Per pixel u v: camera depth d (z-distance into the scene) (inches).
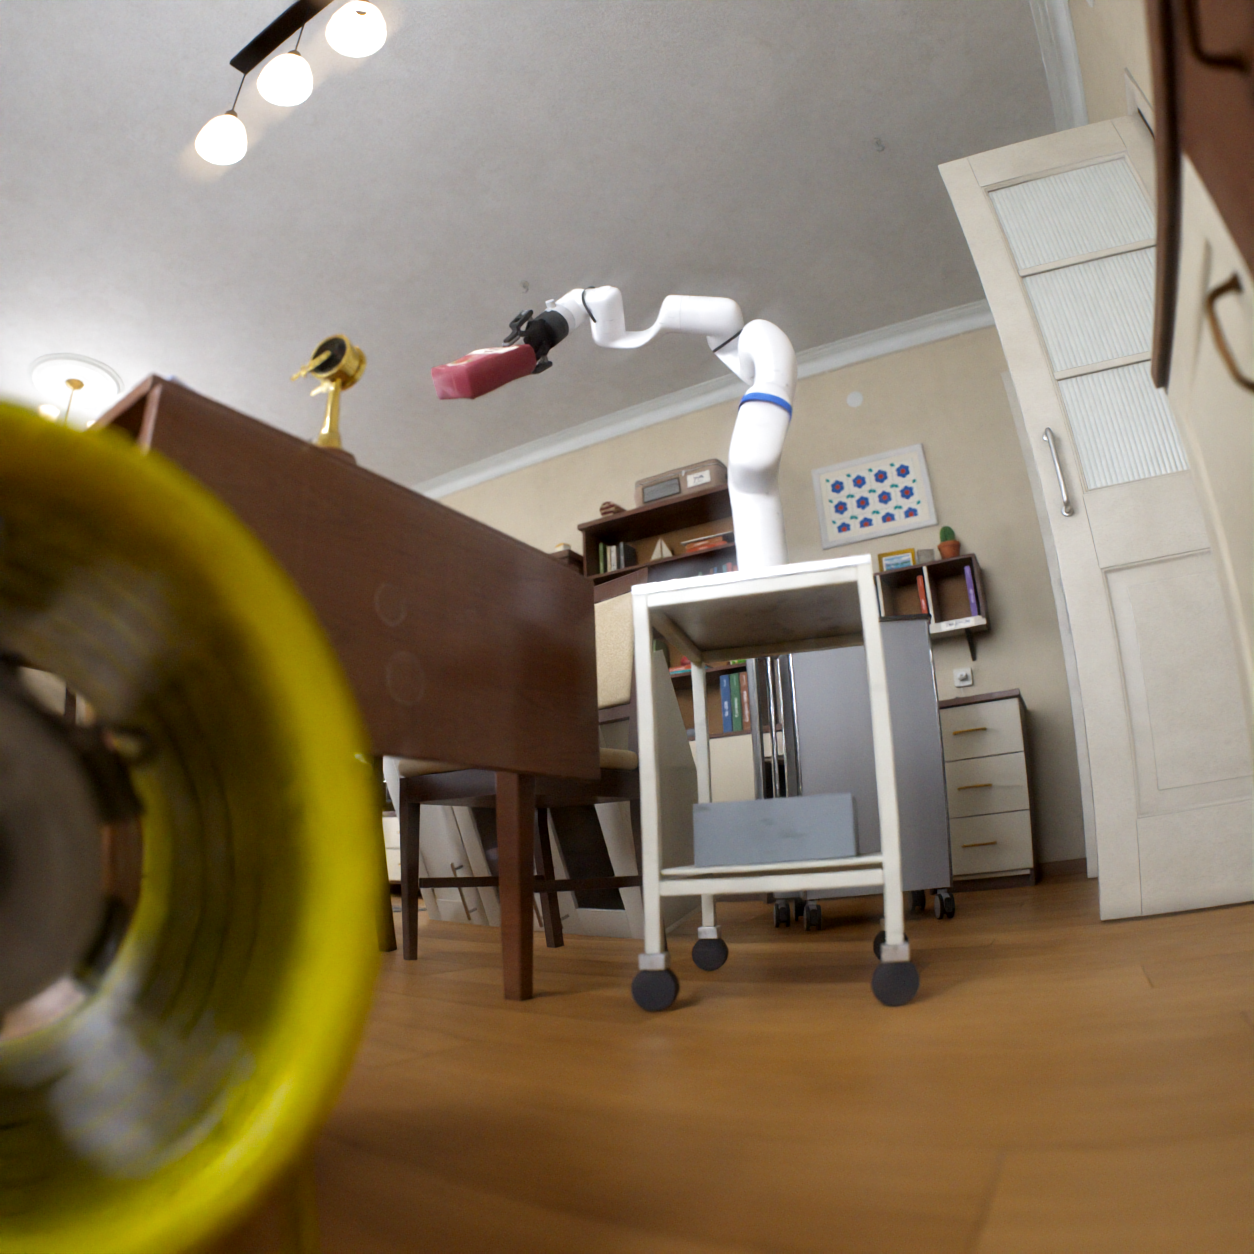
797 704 88.65
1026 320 70.56
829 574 47.34
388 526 41.88
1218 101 15.73
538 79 96.49
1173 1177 13.44
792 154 108.71
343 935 12.49
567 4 84.12
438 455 207.07
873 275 135.80
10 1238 8.51
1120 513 62.59
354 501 40.14
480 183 116.53
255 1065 12.09
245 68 89.27
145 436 31.08
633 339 68.29
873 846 82.83
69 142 97.06
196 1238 9.36
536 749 49.04
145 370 160.21
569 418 190.38
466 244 130.74
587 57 92.71
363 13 71.44
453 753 43.00
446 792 69.11
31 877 11.20
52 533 11.97
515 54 92.10
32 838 11.37
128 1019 17.35
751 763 141.59
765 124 103.22
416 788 72.87
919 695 85.85
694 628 59.79
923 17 80.79
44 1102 14.23
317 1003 12.06
